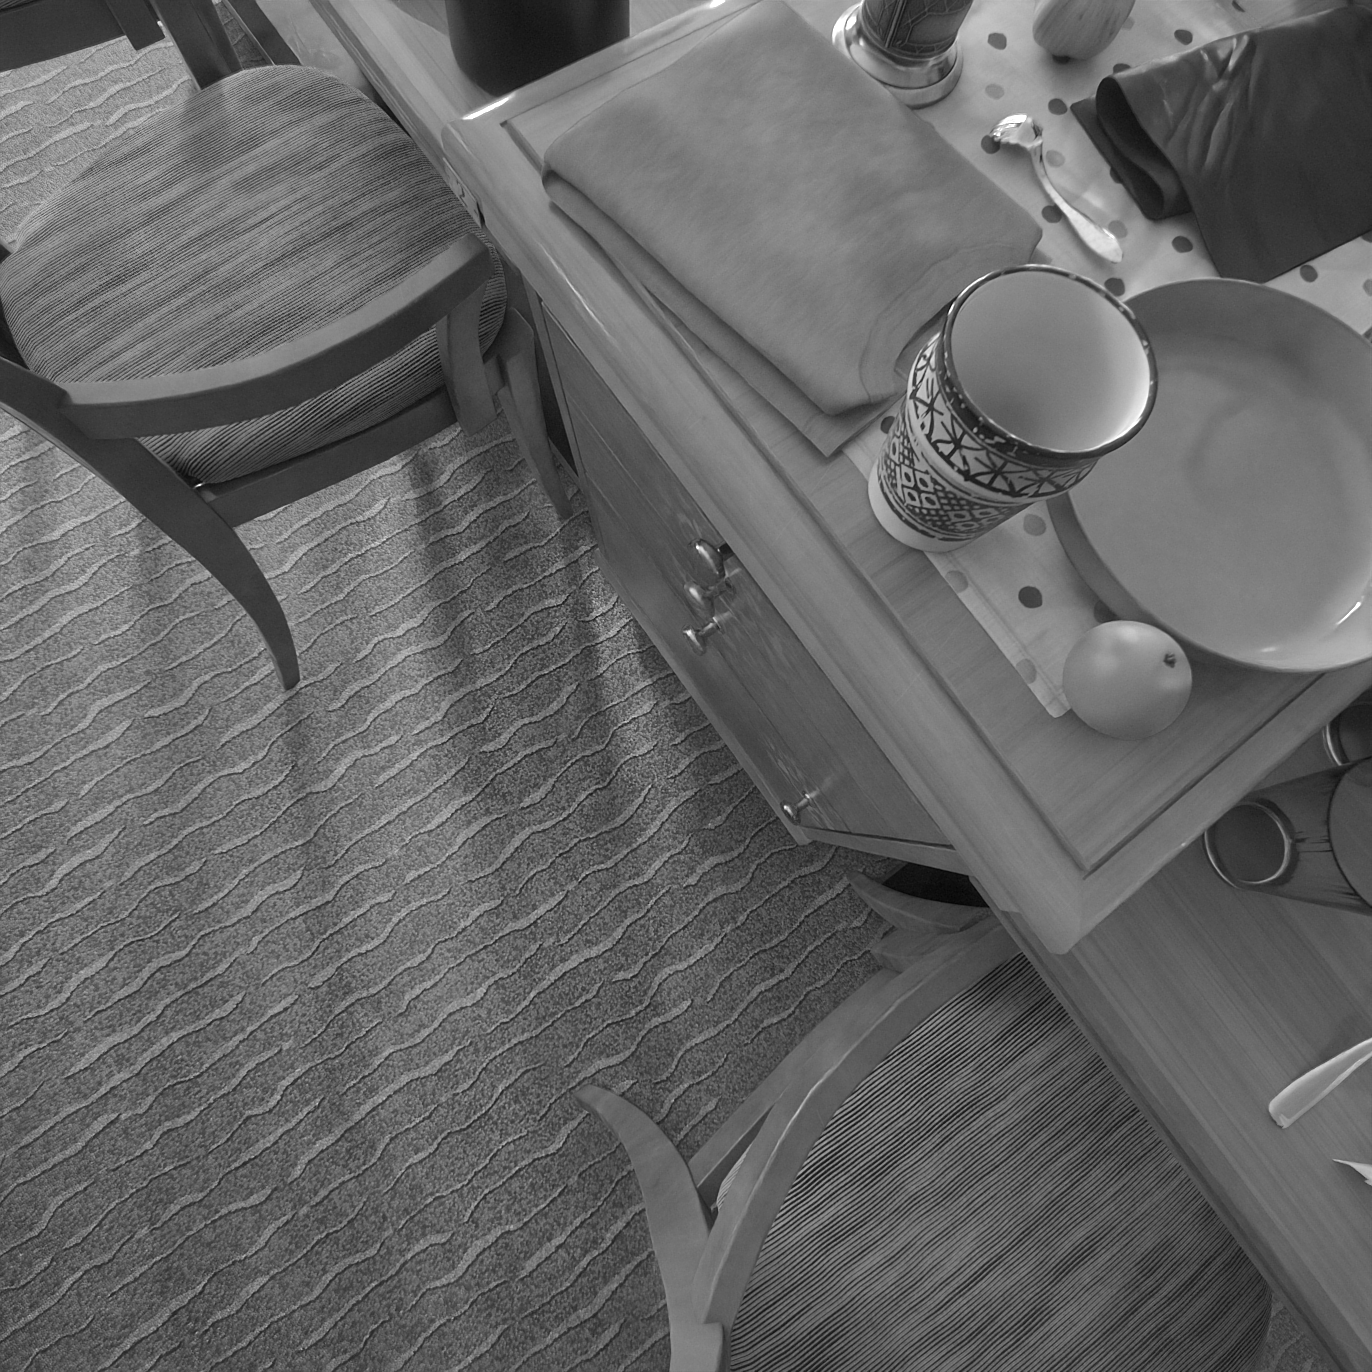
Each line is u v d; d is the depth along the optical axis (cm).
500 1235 105.9
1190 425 39.3
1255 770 37.2
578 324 41.3
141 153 80.7
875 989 76.8
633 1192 108.5
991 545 37.7
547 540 127.3
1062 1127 68.2
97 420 60.1
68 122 135.9
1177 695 31.5
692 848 119.1
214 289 77.9
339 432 79.8
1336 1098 45.1
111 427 61.1
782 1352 63.0
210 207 79.8
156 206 79.3
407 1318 102.9
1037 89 44.0
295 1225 104.1
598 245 40.1
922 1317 64.1
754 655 62.3
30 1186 102.3
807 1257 64.5
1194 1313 66.1
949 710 36.2
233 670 118.6
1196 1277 66.7
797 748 70.6
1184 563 37.6
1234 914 46.9
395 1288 103.5
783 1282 64.0
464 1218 106.0
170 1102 105.8
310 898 112.8
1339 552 38.5
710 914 117.3
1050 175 42.8
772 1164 51.1
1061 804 35.4
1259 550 38.1
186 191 80.0
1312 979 46.5
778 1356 63.0
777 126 39.8
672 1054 112.7
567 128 40.7
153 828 112.9
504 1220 106.4
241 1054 107.8
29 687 115.5
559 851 117.3
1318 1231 43.5
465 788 118.0
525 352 86.1
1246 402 39.9
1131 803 35.7
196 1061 107.1
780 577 38.4
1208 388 39.9
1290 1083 45.1
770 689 65.0
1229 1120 44.3
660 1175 75.5
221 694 117.7
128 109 137.5
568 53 51.4
